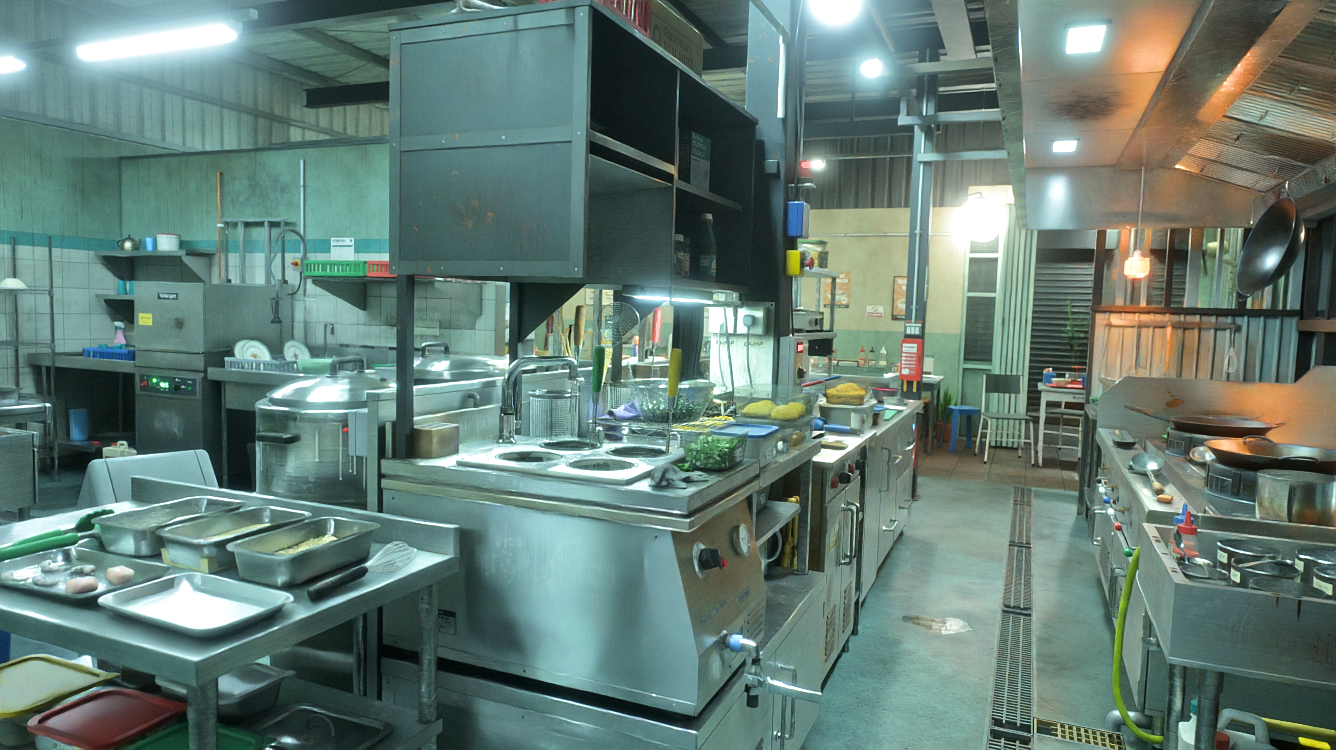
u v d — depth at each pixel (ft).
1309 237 17.706
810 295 32.993
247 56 24.457
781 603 7.659
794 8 8.547
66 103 21.361
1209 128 14.231
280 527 5.654
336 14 19.170
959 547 16.611
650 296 7.308
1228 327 18.284
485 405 7.354
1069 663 11.135
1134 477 10.298
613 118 6.913
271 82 26.962
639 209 6.869
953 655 11.285
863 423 11.560
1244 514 9.016
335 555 5.300
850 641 11.662
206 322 18.146
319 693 6.135
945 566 15.313
